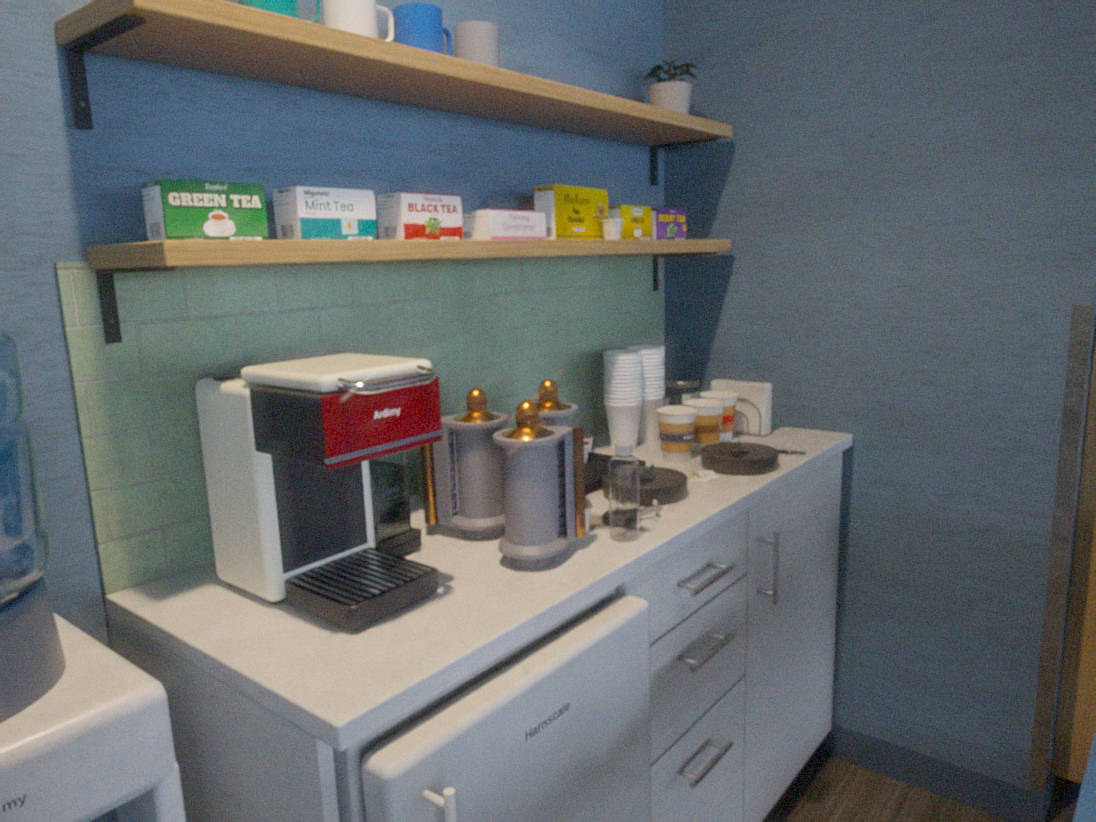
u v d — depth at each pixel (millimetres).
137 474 1120
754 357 2079
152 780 768
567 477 1162
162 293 1124
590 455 1744
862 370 1909
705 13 2006
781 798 1970
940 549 1865
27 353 1008
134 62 1075
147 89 1091
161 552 1158
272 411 955
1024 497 1735
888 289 1840
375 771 799
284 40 1008
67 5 1006
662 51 2091
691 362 2200
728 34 1978
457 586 1096
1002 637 1812
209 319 1181
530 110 1532
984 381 1746
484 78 1286
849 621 2036
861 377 1913
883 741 2029
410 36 1274
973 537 1815
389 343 1453
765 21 1915
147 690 762
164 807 783
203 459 1089
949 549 1852
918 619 1925
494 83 1305
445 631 964
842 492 1991
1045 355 1665
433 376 970
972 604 1841
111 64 1053
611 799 1126
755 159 1988
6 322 987
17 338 998
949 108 1700
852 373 1925
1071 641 1833
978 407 1763
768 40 1918
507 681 947
